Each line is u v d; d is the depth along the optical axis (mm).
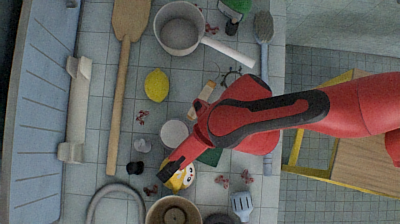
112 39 1189
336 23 1508
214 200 1147
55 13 958
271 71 1207
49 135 989
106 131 1153
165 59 1191
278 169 1170
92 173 1134
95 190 1128
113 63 1180
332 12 1395
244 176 1155
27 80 816
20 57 764
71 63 1092
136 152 1151
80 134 1140
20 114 789
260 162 1170
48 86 959
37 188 907
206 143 896
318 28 1593
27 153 837
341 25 1525
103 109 1160
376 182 1158
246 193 1099
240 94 830
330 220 1779
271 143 801
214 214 1142
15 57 763
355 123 635
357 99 628
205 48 1203
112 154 1117
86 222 1095
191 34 1201
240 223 1143
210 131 747
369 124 624
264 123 688
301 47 1876
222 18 1219
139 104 1169
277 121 675
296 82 1852
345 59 1884
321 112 640
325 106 641
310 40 1774
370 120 619
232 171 1161
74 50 1162
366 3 1270
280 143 1181
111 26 1194
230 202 1149
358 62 1887
